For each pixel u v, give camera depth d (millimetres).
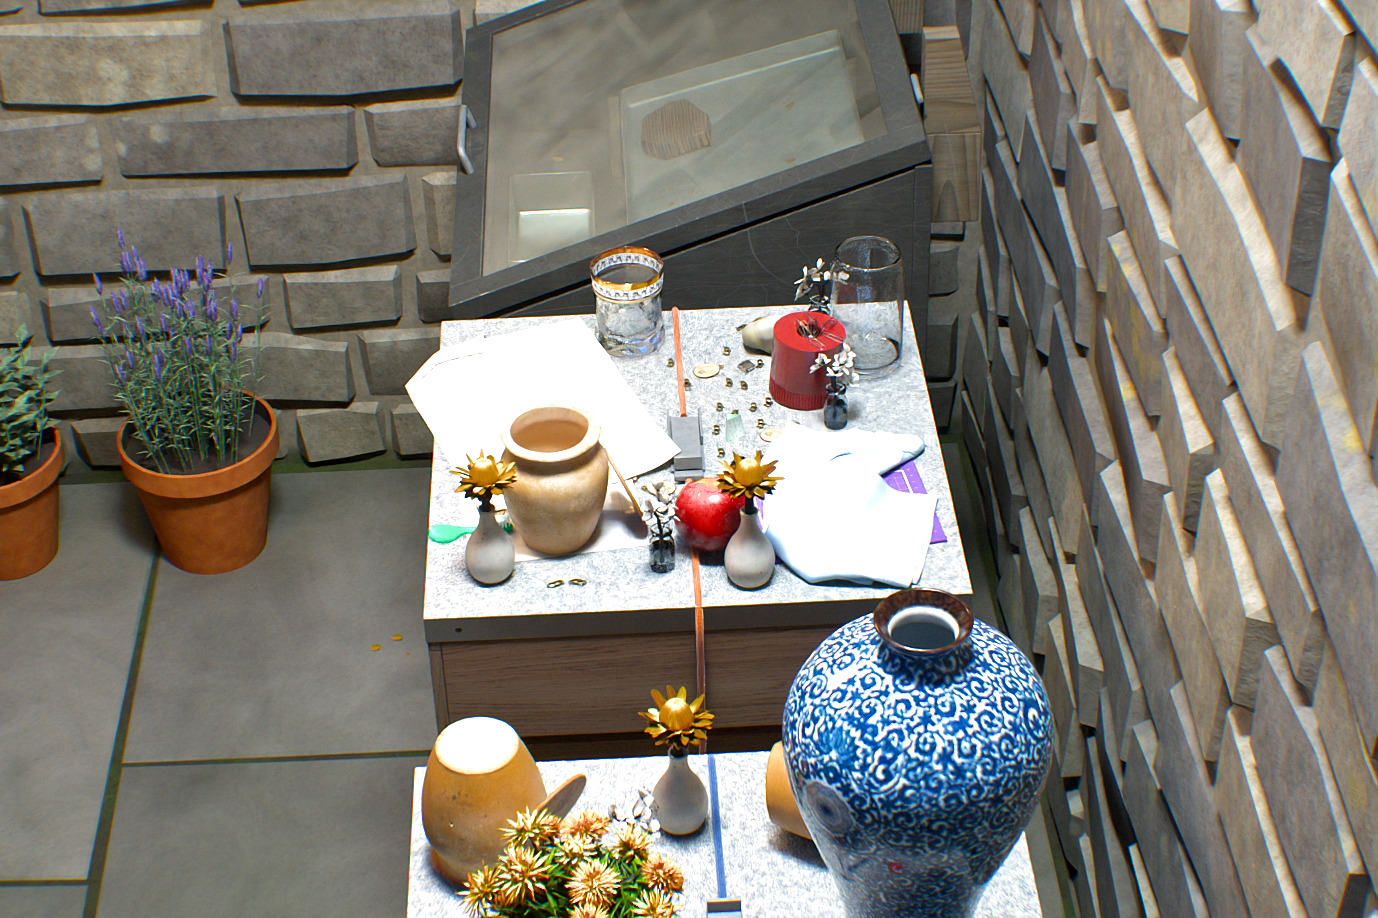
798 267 2799
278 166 3614
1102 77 2703
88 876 3190
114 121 3574
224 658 3543
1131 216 2568
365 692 3477
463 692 2299
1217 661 2299
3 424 3579
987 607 3596
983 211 3646
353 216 3673
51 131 3565
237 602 3648
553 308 2816
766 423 2484
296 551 3746
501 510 2372
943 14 3518
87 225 3658
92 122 3573
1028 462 3356
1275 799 2058
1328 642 1917
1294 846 1994
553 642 2268
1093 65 2742
